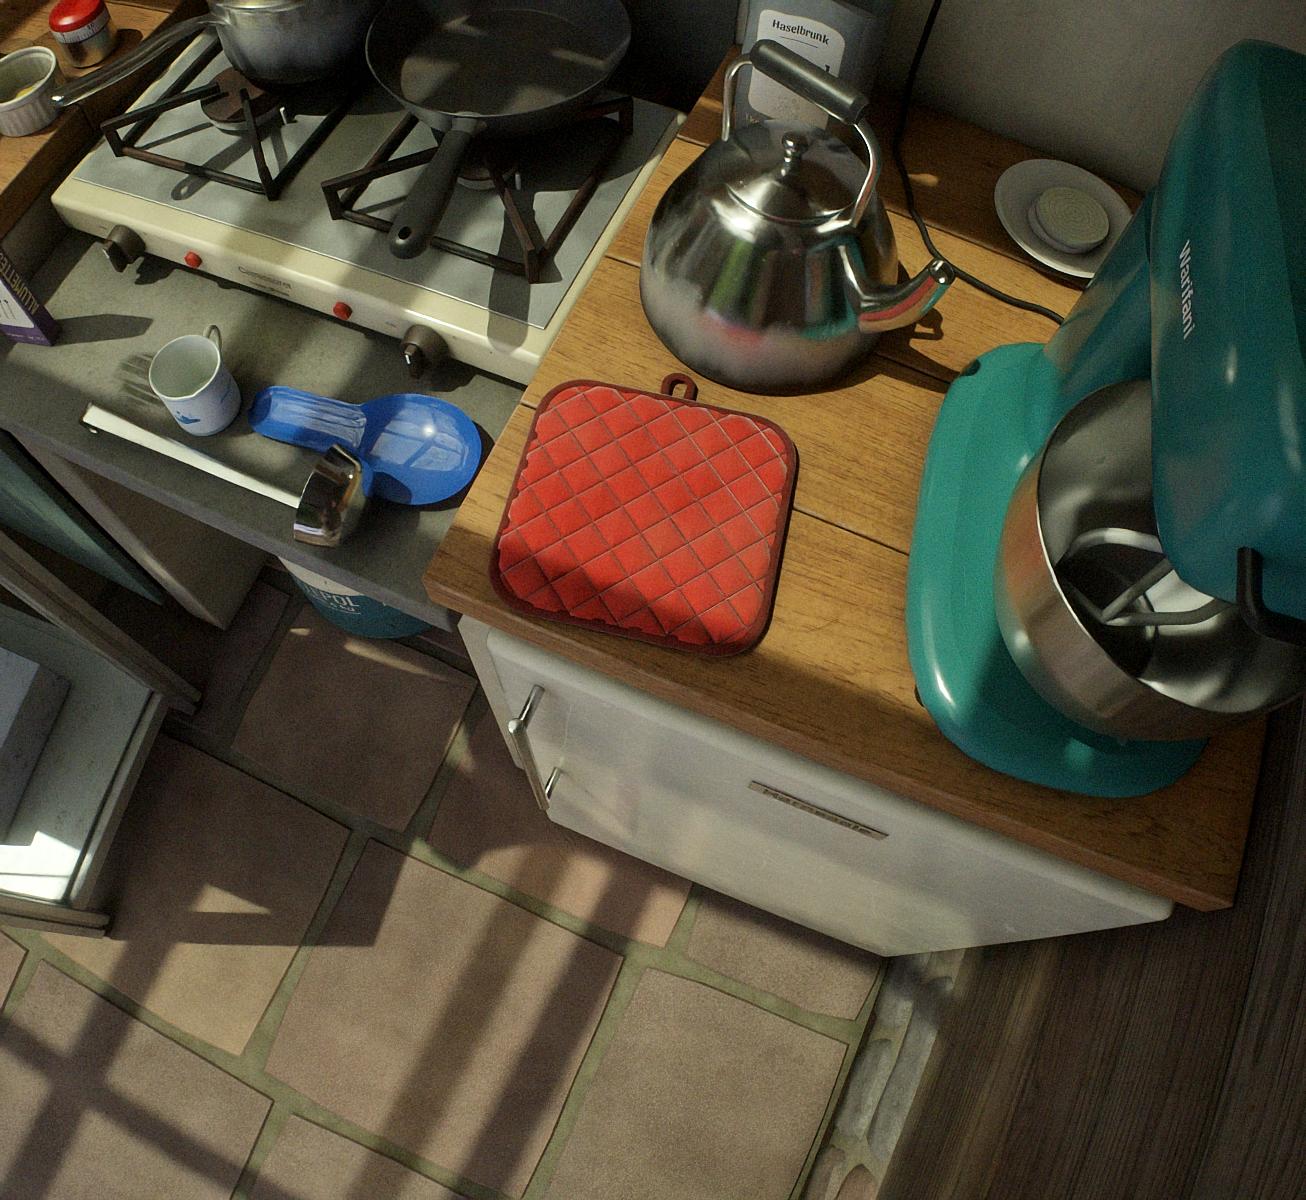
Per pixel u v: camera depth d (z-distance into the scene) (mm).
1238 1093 499
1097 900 667
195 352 798
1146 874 606
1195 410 399
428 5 855
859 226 642
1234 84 418
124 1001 1353
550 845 1478
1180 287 438
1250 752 638
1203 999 588
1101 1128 635
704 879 1349
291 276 813
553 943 1421
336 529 725
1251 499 357
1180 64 712
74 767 1338
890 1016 1306
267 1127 1298
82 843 1297
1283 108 403
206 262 844
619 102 842
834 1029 1389
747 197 628
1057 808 621
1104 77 759
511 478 698
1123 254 556
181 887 1423
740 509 682
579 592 655
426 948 1411
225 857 1446
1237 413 363
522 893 1452
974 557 648
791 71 565
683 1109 1335
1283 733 627
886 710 643
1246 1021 527
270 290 846
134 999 1352
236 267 832
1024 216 807
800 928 1442
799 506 698
